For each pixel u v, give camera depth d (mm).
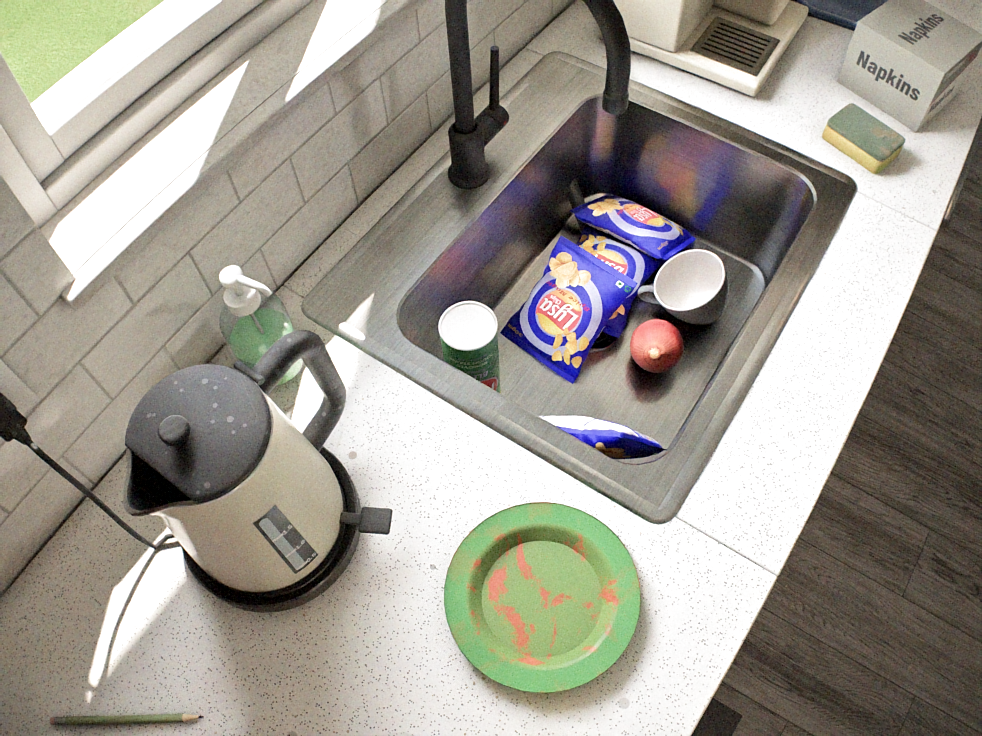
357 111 881
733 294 1125
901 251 921
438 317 1001
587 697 682
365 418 832
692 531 757
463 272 1002
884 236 934
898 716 1460
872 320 872
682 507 770
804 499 768
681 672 689
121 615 729
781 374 840
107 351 727
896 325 868
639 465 792
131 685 694
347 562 745
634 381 1059
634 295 1092
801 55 1113
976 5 1192
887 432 1783
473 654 688
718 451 798
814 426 808
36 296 620
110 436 788
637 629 711
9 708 681
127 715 675
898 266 910
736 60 1062
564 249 1062
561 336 1048
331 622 724
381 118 928
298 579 711
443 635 715
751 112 1049
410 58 913
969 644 1522
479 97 1077
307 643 714
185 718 672
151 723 676
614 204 1141
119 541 769
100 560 758
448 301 1004
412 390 847
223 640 716
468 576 726
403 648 710
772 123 1038
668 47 1068
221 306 848
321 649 711
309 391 850
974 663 1501
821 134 1026
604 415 1035
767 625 1574
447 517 774
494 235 1028
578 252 1062
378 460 807
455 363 918
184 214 730
